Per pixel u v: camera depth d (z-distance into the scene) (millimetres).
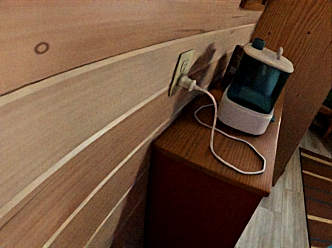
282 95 1202
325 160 2715
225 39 768
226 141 625
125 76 271
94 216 273
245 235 1300
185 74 514
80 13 146
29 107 117
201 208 555
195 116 637
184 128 570
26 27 94
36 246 134
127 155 358
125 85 280
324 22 1334
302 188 2038
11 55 88
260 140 723
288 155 1653
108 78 232
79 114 193
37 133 132
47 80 135
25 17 90
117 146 310
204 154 530
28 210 125
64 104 164
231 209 562
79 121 196
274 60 659
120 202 374
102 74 217
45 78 133
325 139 3267
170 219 568
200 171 498
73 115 183
